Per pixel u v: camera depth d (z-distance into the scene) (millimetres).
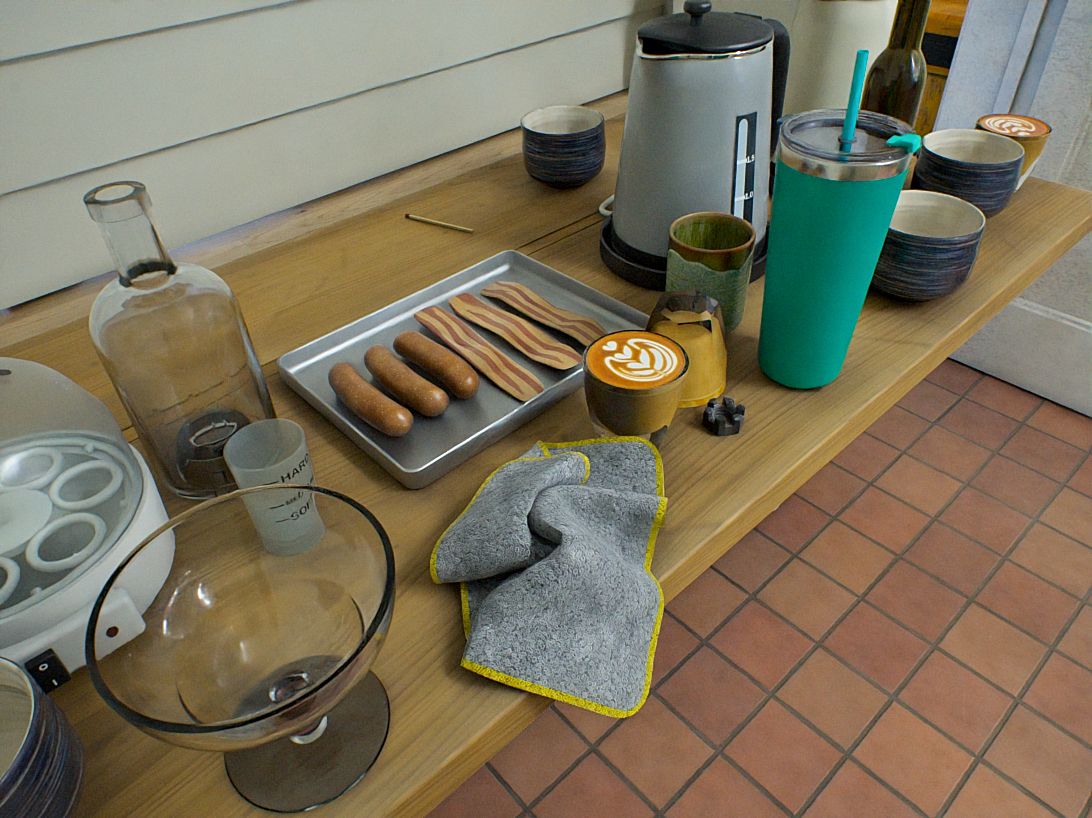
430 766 401
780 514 1729
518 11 1007
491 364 651
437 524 530
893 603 1536
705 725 1356
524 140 911
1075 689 1381
